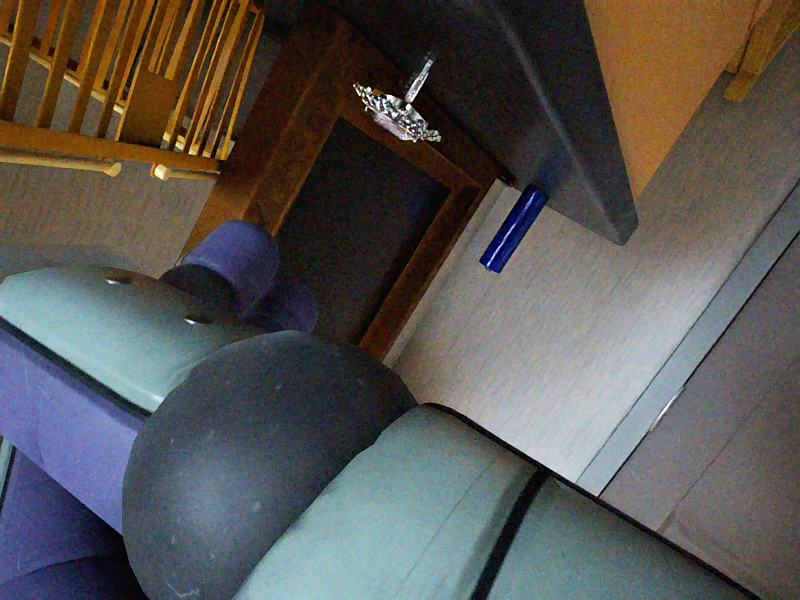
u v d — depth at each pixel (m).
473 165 0.347
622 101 0.262
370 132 0.271
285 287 0.117
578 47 0.157
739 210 0.951
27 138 0.128
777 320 0.919
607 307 1.042
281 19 0.320
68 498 0.053
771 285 0.926
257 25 0.225
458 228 0.380
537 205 0.386
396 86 0.248
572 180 0.273
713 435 0.953
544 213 1.104
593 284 1.055
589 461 1.043
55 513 0.051
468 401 1.156
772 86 0.938
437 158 0.315
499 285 1.138
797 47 0.927
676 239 0.994
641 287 1.017
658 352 0.998
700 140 0.984
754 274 0.928
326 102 0.220
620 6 0.195
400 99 0.167
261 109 0.223
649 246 1.014
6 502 0.054
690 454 0.968
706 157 0.978
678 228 0.994
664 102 0.330
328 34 0.209
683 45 0.290
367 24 0.203
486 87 0.190
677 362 0.975
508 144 0.279
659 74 0.286
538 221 1.109
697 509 0.958
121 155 0.167
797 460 0.898
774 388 0.916
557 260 1.088
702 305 0.970
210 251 0.094
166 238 0.534
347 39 0.212
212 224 0.232
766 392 0.921
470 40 0.149
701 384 0.966
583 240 1.068
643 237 1.020
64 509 0.052
